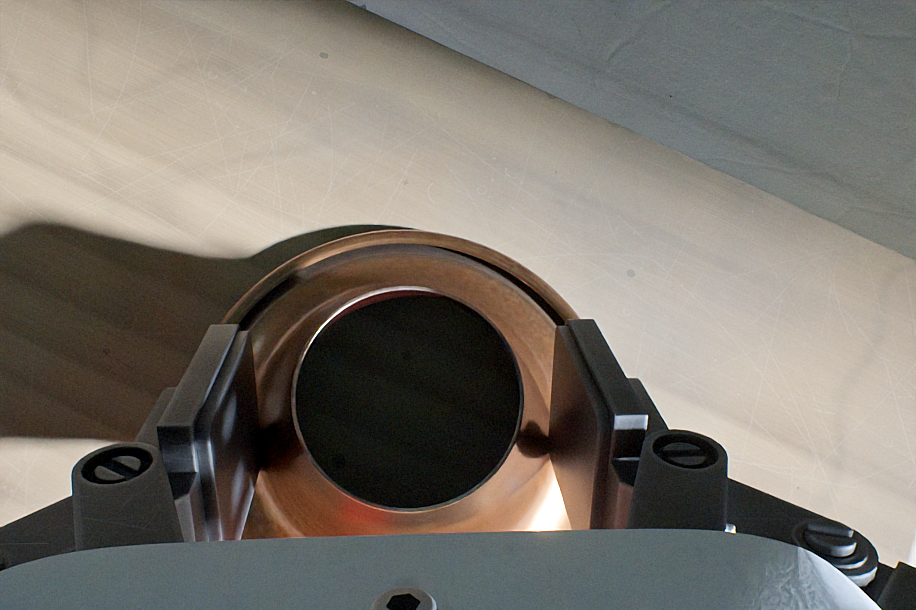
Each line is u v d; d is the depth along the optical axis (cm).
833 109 29.2
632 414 12.2
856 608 7.8
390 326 18.4
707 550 8.6
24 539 10.6
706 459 11.9
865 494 17.8
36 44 20.3
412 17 35.7
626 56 31.7
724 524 10.1
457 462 17.5
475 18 33.9
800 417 18.3
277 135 19.9
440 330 18.4
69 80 20.0
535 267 19.1
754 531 10.9
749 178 34.6
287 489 15.5
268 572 8.2
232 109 20.0
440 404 17.9
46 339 17.7
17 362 17.5
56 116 19.6
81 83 20.0
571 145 20.4
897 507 17.8
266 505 16.2
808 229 20.0
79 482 10.9
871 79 27.4
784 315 19.2
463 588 7.9
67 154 19.3
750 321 19.1
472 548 8.6
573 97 35.4
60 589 8.0
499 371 18.2
